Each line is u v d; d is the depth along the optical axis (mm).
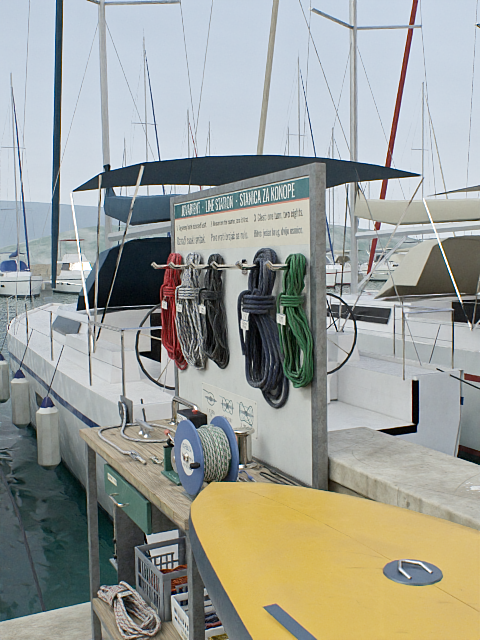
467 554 1147
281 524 1310
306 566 1115
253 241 2364
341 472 2035
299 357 2134
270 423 2322
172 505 1992
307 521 1321
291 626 931
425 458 2054
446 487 1794
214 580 1200
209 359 2745
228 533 1286
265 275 2176
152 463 2409
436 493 1749
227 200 2527
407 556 1144
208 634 2471
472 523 1577
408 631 915
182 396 3024
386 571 1083
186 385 2976
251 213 2367
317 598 1008
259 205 2313
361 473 1948
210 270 2619
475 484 1813
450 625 928
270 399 2313
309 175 2023
